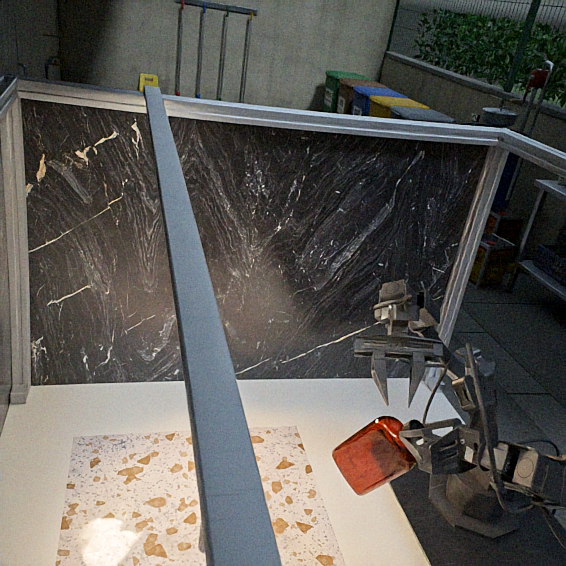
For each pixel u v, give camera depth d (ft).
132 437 5.328
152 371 6.005
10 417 5.374
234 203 5.425
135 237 5.360
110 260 5.403
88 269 5.395
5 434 5.191
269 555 1.065
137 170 5.109
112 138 4.955
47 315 5.502
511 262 16.692
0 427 5.133
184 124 5.029
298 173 5.437
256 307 5.952
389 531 4.838
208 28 25.385
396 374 6.726
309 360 6.380
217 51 25.836
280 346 6.220
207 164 5.216
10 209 4.901
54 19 22.672
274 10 25.673
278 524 4.722
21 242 5.033
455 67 24.120
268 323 6.065
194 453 1.301
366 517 4.922
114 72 25.303
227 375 1.506
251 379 6.319
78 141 4.910
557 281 14.238
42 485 4.766
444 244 6.117
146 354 5.906
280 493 4.996
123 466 5.023
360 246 5.911
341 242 5.845
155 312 5.728
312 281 5.964
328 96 26.552
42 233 5.169
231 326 5.983
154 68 25.569
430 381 6.636
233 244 5.599
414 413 6.228
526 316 14.339
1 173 4.714
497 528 4.853
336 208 5.673
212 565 1.037
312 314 6.135
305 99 27.555
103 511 4.614
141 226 5.328
